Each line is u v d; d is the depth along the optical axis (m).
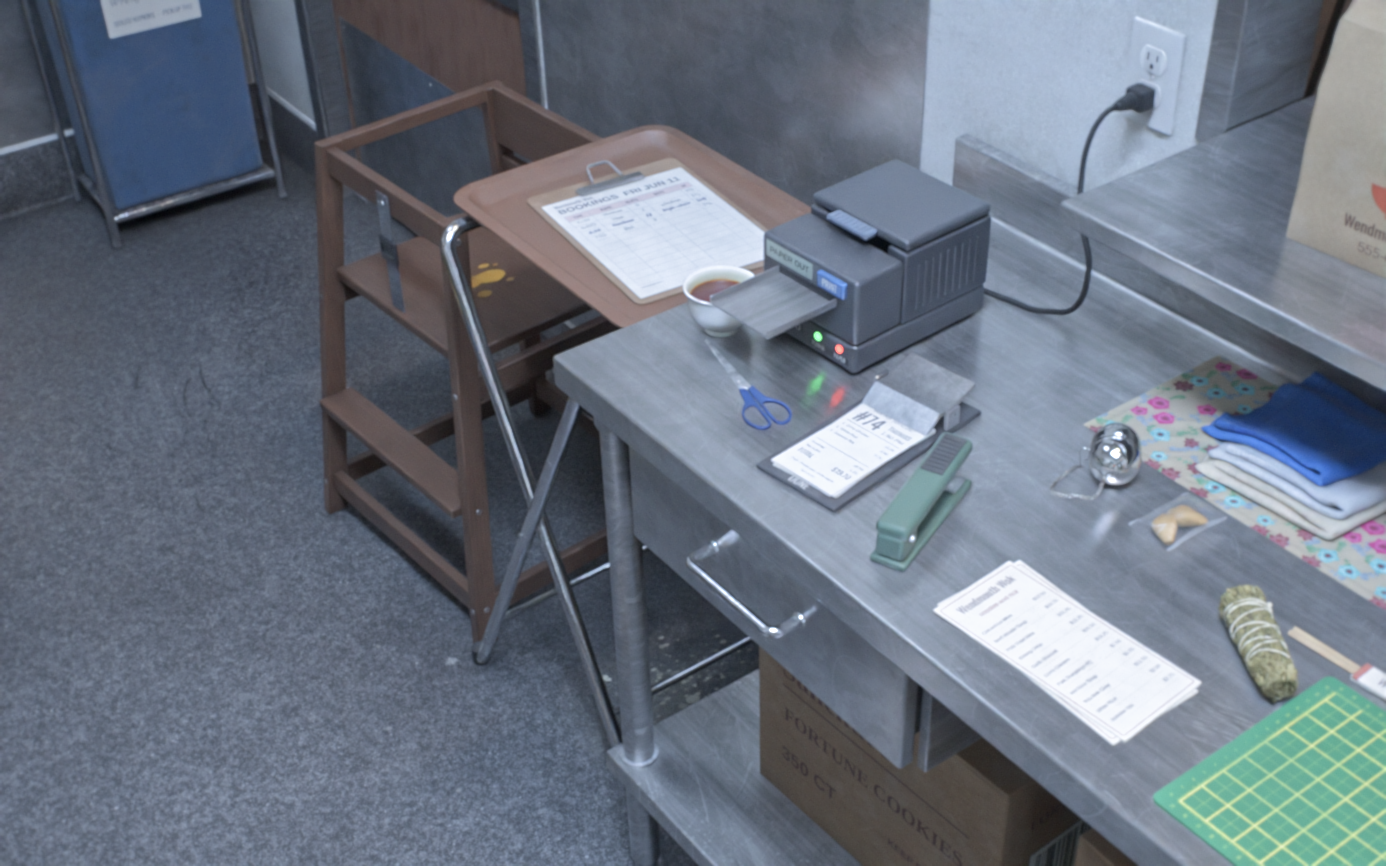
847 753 1.947
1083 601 1.480
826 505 1.588
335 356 2.789
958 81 2.050
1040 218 1.973
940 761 1.594
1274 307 1.461
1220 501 1.589
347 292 2.735
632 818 2.232
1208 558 1.524
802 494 1.608
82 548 2.918
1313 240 1.536
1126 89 1.792
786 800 2.113
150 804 2.443
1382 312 1.451
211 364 3.380
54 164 3.908
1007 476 1.627
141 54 3.597
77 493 3.044
